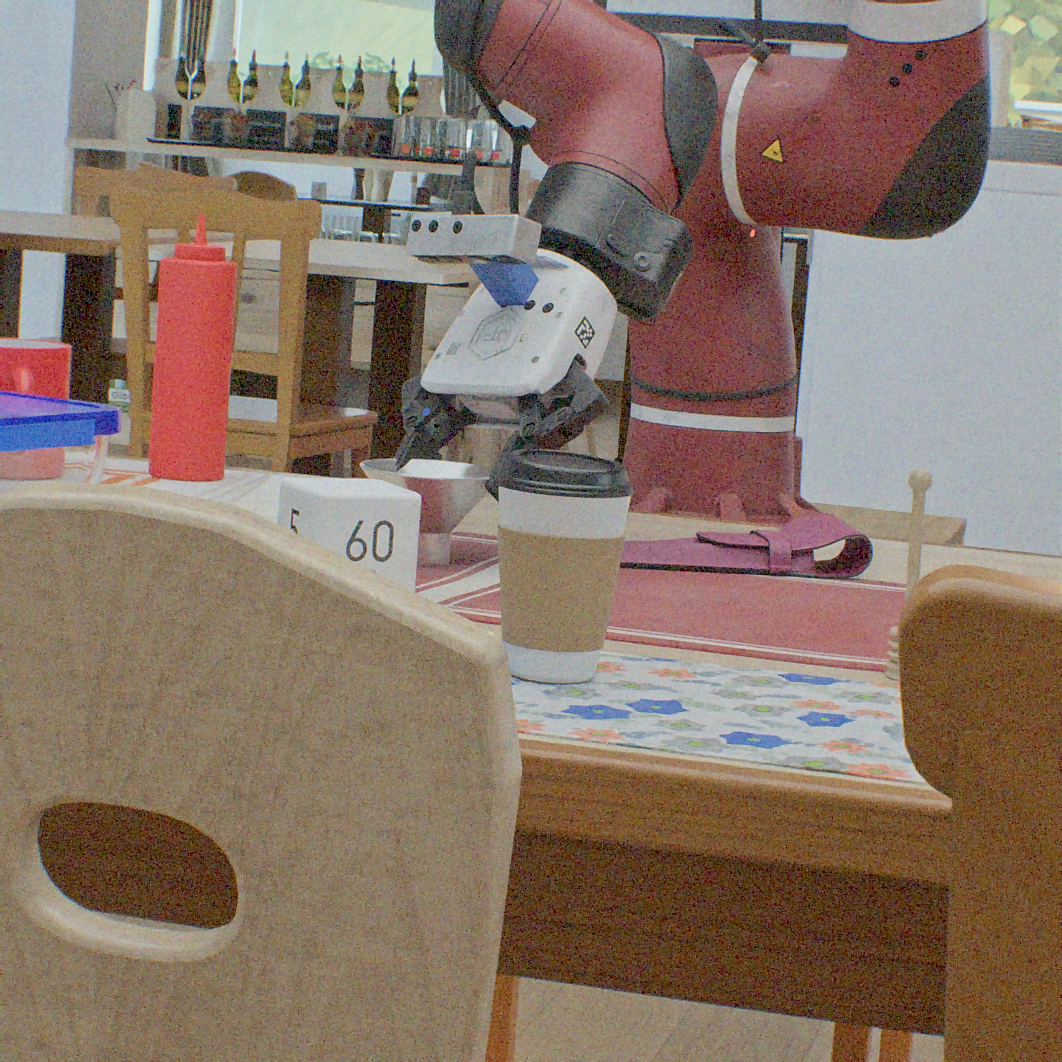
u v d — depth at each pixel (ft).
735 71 7.086
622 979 4.215
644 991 4.209
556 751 3.996
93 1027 3.746
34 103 28.368
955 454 12.317
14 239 18.584
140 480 6.550
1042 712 2.999
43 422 5.629
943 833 3.854
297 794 3.549
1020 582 3.009
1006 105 15.217
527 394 5.649
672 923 4.185
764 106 6.998
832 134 6.913
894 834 3.872
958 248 12.213
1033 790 3.022
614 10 7.569
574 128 5.906
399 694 3.467
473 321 5.807
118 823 4.395
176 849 4.375
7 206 28.567
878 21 6.720
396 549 5.068
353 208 38.645
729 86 7.059
